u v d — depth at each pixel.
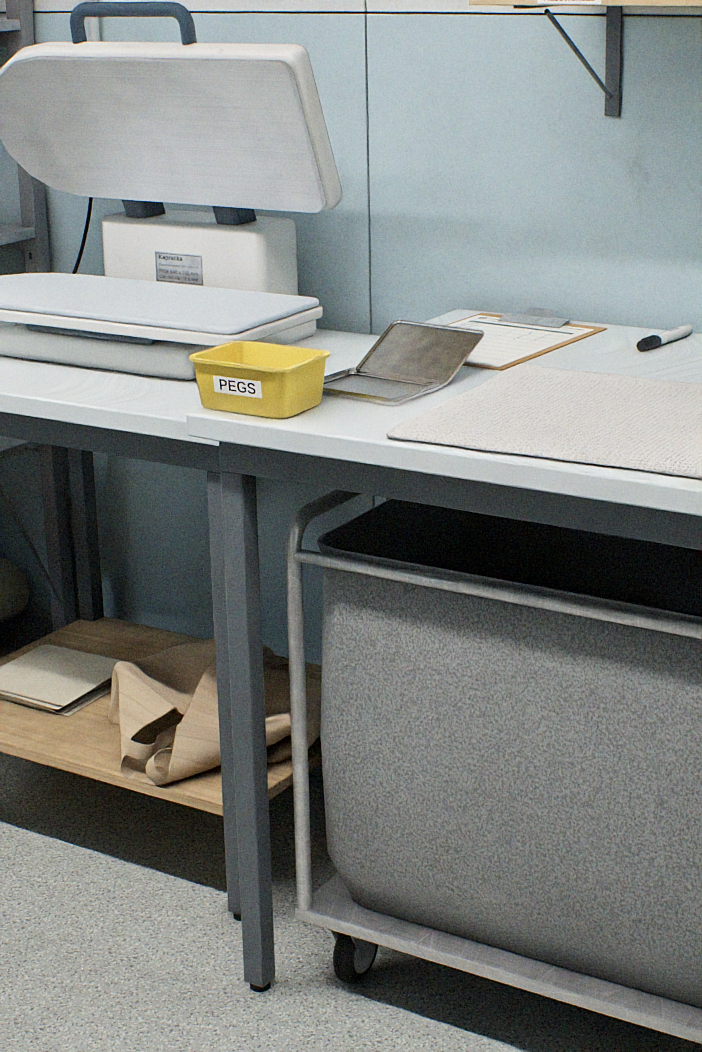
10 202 3.375
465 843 2.364
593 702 2.198
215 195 2.831
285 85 2.616
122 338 2.750
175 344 2.733
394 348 2.500
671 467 2.000
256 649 2.413
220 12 3.015
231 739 2.663
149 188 2.894
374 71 2.881
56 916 2.790
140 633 3.390
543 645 2.215
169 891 2.858
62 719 3.022
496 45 2.755
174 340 2.633
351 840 2.470
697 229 2.667
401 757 2.377
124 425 2.558
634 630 2.142
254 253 2.878
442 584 2.244
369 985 2.590
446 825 2.371
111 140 2.867
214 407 2.303
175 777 2.770
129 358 2.753
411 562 2.288
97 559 3.437
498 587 2.208
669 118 2.640
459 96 2.813
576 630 2.185
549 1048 2.432
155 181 2.877
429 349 2.473
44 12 3.214
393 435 2.156
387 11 2.839
